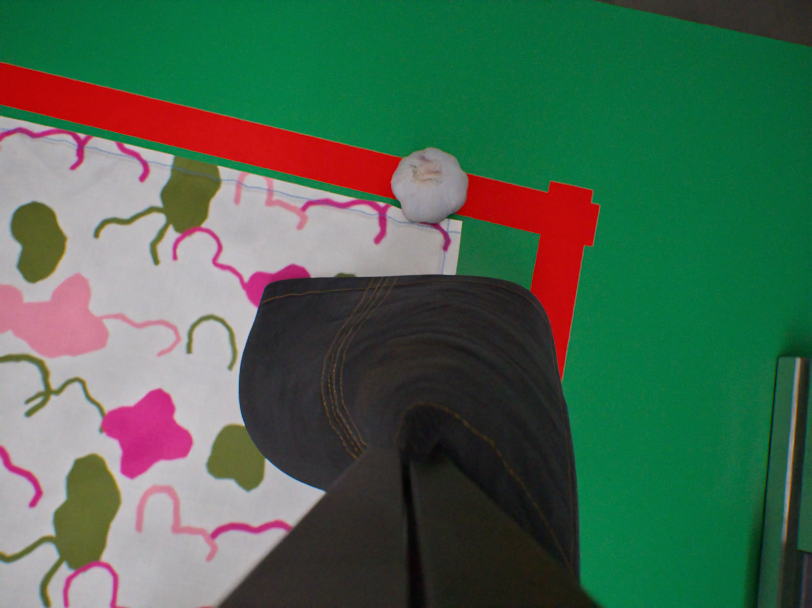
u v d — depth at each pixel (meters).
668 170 0.325
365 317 0.231
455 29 0.339
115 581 0.275
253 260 0.308
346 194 0.317
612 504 0.289
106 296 0.302
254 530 0.282
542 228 0.316
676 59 0.339
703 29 0.344
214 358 0.297
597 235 0.317
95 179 0.315
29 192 0.312
